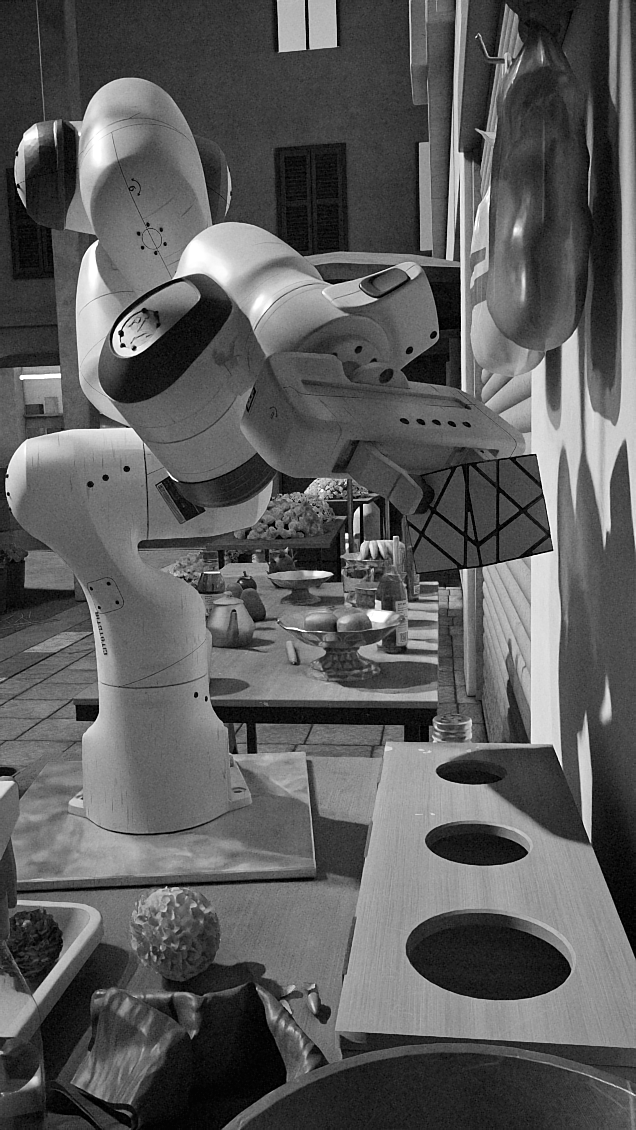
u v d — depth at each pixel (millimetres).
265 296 620
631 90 539
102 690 892
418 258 5142
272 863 801
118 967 664
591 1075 306
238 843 845
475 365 3878
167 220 760
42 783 1016
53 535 847
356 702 1432
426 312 624
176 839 857
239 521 892
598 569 669
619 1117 297
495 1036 365
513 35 2148
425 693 1456
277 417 507
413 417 562
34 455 834
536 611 1103
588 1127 300
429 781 646
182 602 876
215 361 632
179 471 700
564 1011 380
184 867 799
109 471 836
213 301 622
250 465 704
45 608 6916
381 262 4785
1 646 5549
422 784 641
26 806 950
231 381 652
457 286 6054
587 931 442
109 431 865
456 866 514
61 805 950
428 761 688
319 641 1525
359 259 4859
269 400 515
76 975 656
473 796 616
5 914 433
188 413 640
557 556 901
